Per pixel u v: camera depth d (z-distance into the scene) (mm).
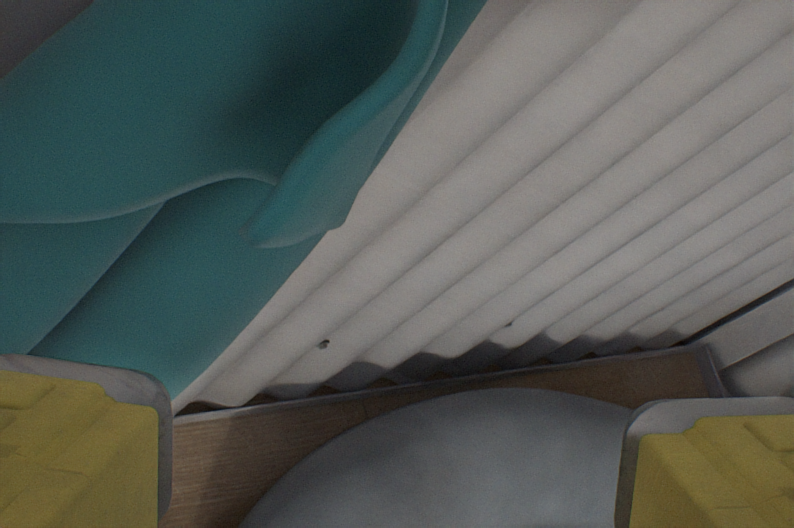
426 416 1398
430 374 1532
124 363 706
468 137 908
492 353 1537
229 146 544
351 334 1324
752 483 114
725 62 913
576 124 937
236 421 1445
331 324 1236
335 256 1064
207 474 1405
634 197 1126
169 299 649
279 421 1470
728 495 113
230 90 507
